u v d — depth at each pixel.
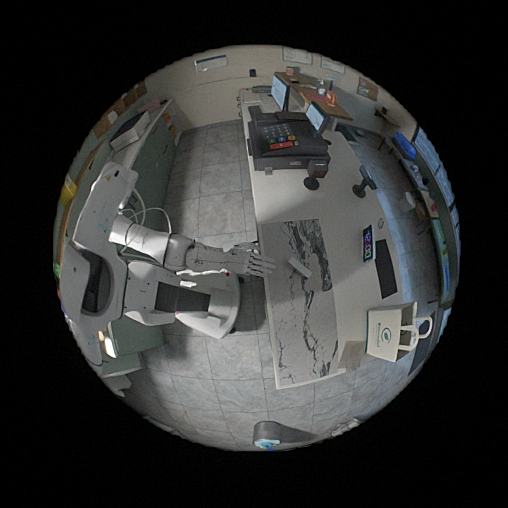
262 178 0.908
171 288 0.602
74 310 0.118
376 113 1.793
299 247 0.788
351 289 0.723
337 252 0.777
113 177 0.234
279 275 0.754
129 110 1.115
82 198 0.817
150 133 1.320
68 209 0.504
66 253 0.111
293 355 0.646
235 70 1.324
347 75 1.107
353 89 1.437
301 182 0.896
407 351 0.383
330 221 0.824
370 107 1.732
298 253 0.780
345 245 0.786
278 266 0.765
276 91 1.151
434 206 1.274
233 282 1.297
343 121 2.309
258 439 0.738
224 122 2.362
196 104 1.864
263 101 1.521
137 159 1.190
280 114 0.871
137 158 1.186
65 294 0.100
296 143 0.764
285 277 0.750
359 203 0.855
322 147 0.761
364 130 2.400
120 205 0.303
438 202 1.343
